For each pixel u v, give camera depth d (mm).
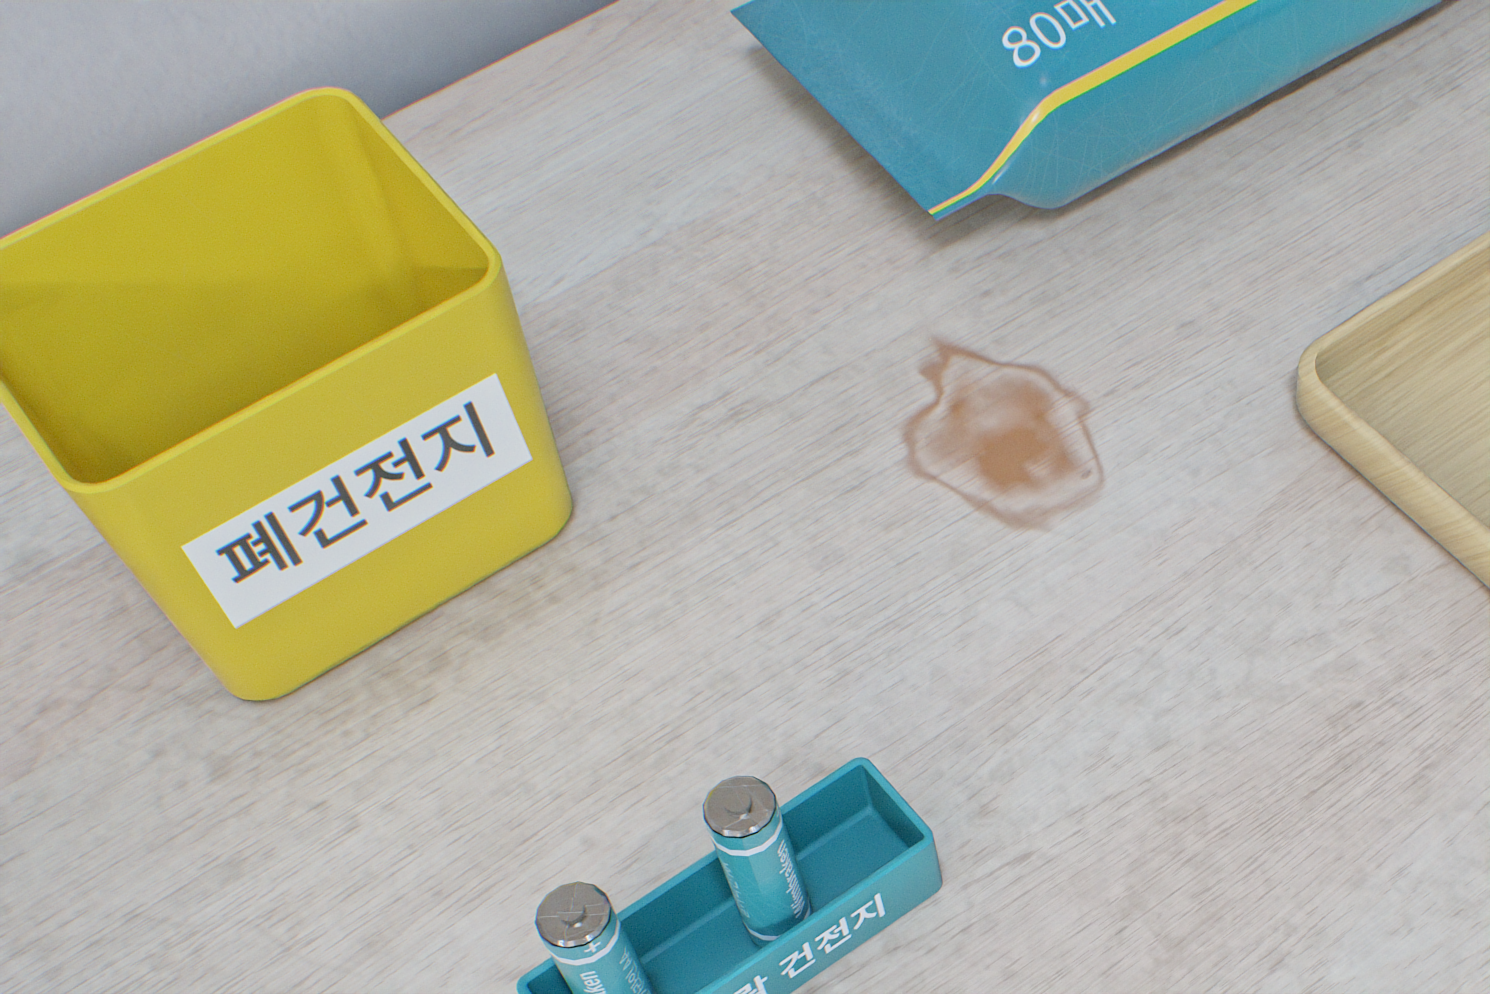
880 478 514
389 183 473
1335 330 512
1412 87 581
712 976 441
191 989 447
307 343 504
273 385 505
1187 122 551
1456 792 466
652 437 522
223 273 477
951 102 533
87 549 507
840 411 525
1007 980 444
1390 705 478
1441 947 446
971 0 524
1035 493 511
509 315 444
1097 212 559
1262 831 461
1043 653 487
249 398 504
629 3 605
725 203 563
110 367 475
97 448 486
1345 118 575
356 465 443
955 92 531
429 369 438
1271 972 444
